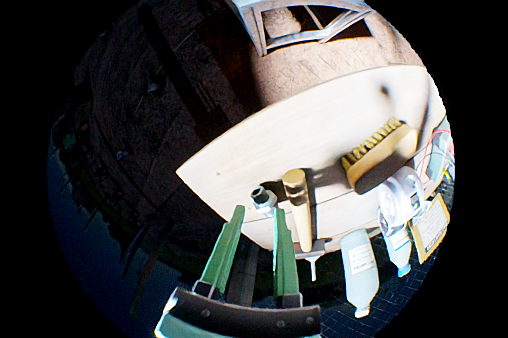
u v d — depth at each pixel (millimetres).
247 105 652
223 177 175
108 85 479
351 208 177
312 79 492
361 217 191
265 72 520
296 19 264
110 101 617
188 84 593
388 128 77
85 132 797
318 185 157
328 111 99
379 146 80
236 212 127
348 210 181
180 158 970
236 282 545
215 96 636
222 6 227
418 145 65
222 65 514
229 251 82
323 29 214
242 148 142
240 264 643
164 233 1684
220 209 227
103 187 2666
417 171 88
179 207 1515
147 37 287
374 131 94
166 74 539
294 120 113
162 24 243
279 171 154
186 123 766
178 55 458
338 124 104
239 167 160
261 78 544
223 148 146
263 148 138
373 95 70
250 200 196
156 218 2128
